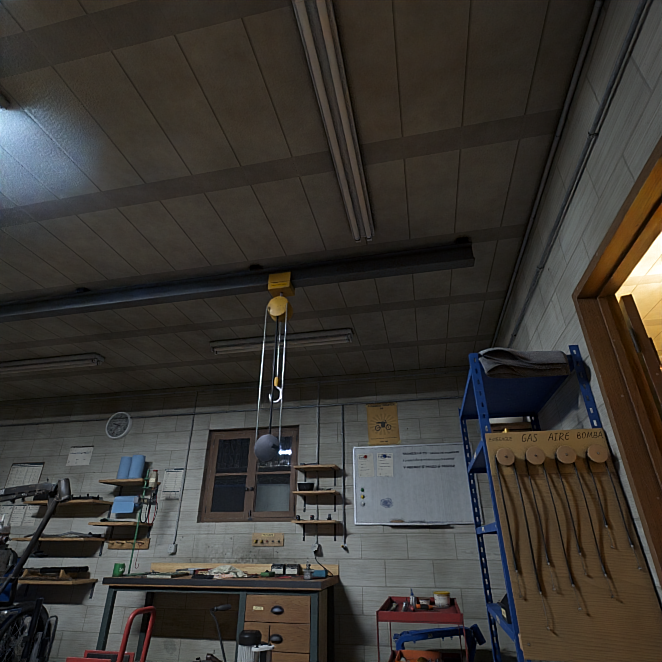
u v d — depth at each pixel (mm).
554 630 1332
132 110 1704
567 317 1869
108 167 1962
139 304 2797
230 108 1696
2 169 1973
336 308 3144
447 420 3967
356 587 3514
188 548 3945
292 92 1635
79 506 4368
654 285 2861
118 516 4230
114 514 4248
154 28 1432
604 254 1484
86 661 1811
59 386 4717
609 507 1471
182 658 3551
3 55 1511
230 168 1968
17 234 2390
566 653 1298
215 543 3913
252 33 1446
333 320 3313
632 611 1316
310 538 3759
